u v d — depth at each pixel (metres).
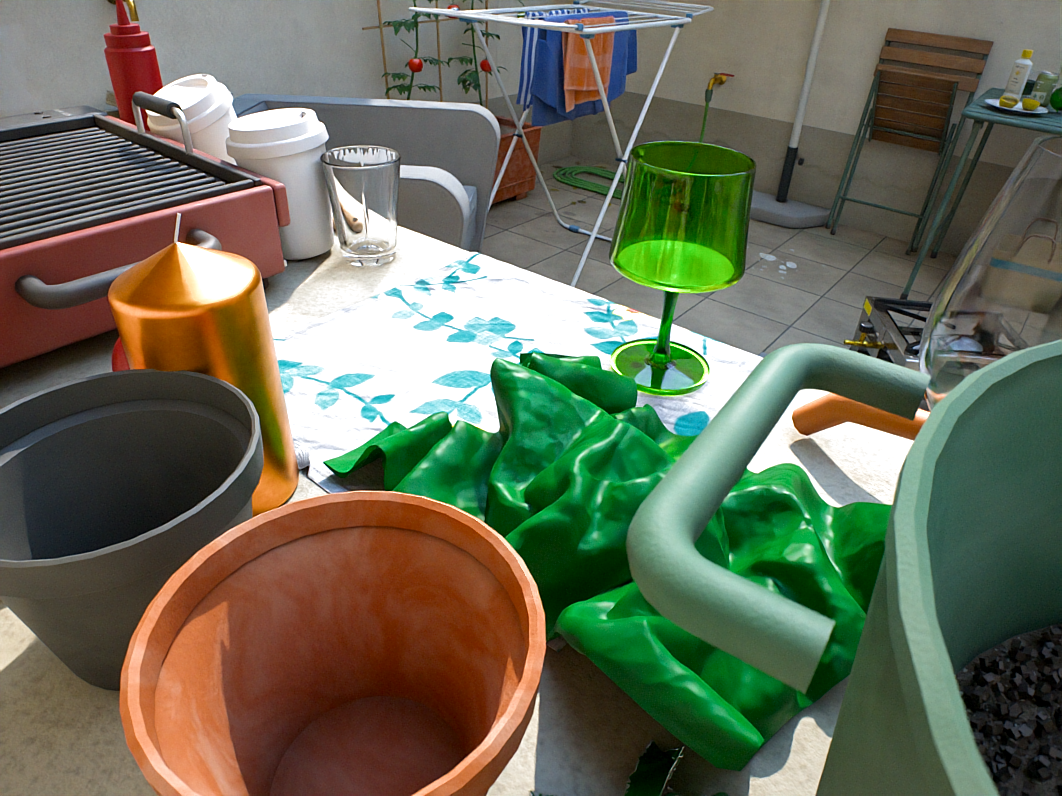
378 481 0.416
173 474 0.344
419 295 0.626
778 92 3.340
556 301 0.625
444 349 0.548
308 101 2.025
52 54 2.000
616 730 0.293
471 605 0.256
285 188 0.583
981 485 0.165
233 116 0.740
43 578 0.229
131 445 0.334
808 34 3.152
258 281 0.343
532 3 3.489
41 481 0.309
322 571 0.264
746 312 2.554
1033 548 0.189
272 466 0.380
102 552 0.232
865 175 3.248
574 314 0.606
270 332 0.362
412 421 0.468
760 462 0.448
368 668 0.287
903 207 3.201
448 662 0.275
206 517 0.256
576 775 0.276
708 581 0.111
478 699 0.259
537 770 0.277
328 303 0.608
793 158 3.328
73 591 0.235
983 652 0.195
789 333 2.432
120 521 0.342
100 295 0.462
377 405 0.482
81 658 0.275
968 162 2.963
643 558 0.118
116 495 0.338
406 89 2.855
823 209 3.386
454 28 3.159
